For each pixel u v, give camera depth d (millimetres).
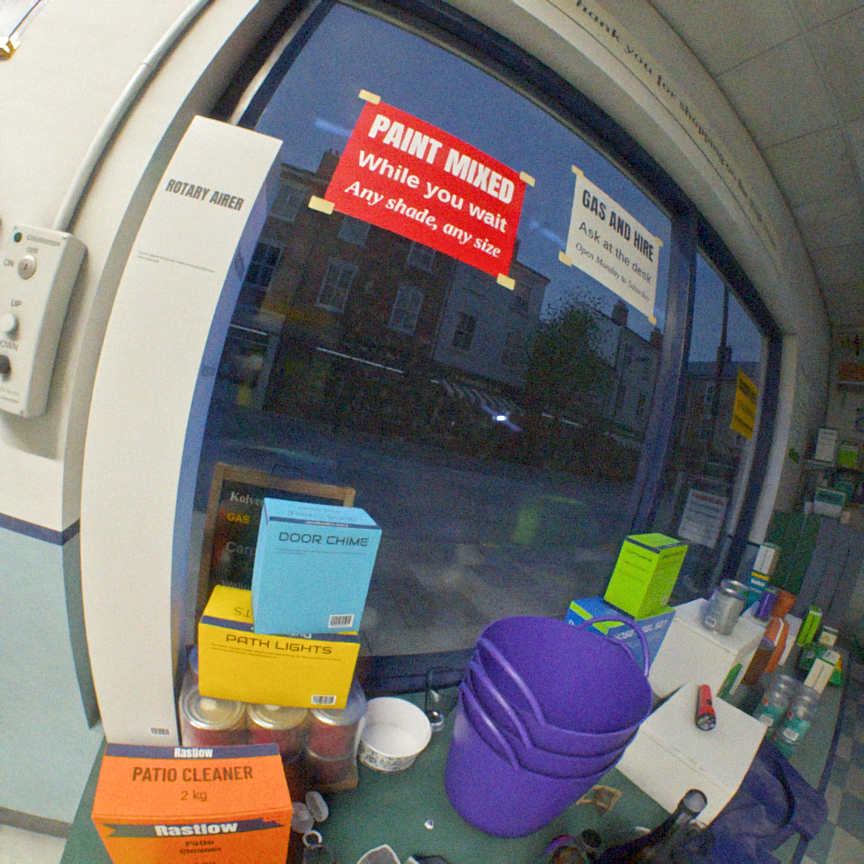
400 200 616
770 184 1276
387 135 588
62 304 296
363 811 357
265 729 338
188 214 317
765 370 1684
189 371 343
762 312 1401
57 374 313
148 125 315
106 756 177
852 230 1268
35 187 259
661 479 997
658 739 449
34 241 247
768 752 410
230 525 1131
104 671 299
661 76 765
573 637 572
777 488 1492
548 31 580
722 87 995
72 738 302
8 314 239
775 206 1298
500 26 601
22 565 292
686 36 841
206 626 348
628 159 893
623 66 683
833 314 2146
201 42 314
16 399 259
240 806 195
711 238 1086
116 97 283
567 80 721
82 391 349
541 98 772
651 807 370
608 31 651
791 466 1629
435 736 561
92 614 296
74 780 289
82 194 294
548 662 575
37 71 210
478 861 289
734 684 708
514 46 643
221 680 354
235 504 1151
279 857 208
